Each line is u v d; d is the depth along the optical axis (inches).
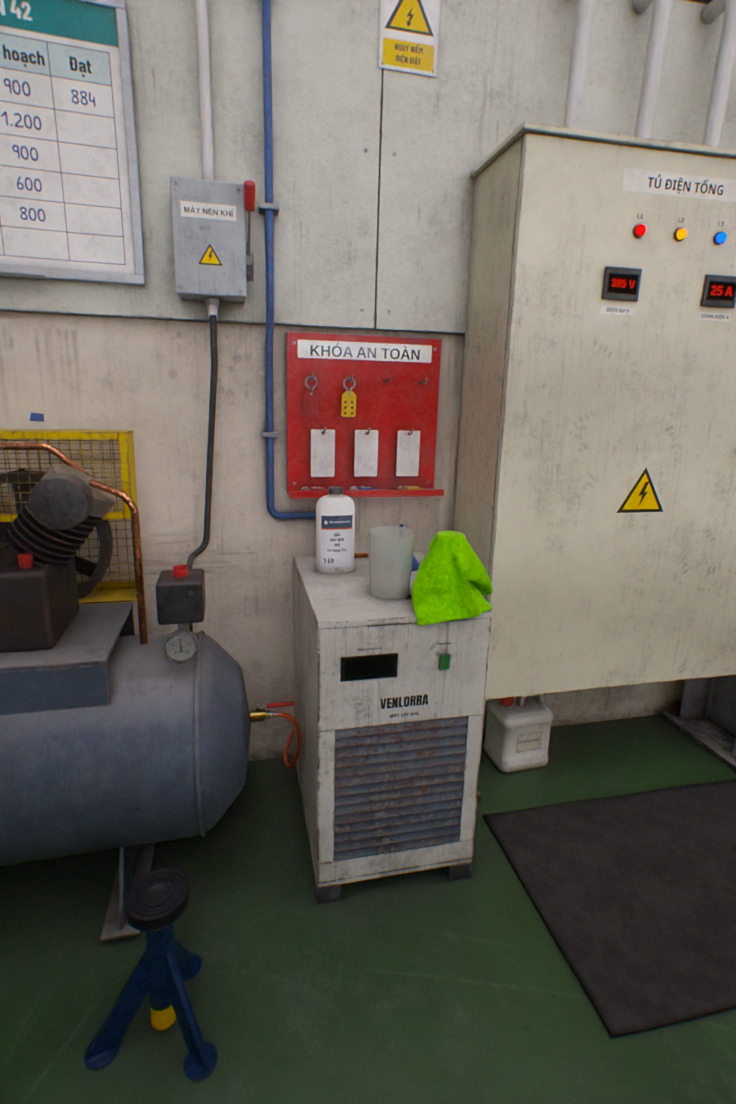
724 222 59.61
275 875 58.14
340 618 49.31
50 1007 45.72
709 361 63.00
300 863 59.71
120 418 62.76
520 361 58.07
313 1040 43.72
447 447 72.15
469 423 67.54
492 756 76.86
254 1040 43.63
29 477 56.29
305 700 59.19
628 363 60.85
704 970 49.79
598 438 62.09
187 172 57.83
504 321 58.16
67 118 54.11
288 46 57.37
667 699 89.96
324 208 61.48
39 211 55.24
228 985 47.44
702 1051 44.19
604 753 79.95
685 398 63.39
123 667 51.24
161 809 48.61
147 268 58.98
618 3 63.57
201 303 60.89
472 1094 40.86
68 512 44.70
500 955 50.61
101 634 52.61
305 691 58.93
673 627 70.40
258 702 74.30
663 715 89.28
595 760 78.33
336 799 52.84
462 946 51.29
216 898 55.34
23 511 49.45
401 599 54.35
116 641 55.05
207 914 53.66
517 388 58.67
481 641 52.28
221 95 57.01
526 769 76.01
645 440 63.47
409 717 52.41
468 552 51.84
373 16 58.47
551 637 66.65
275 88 57.92
